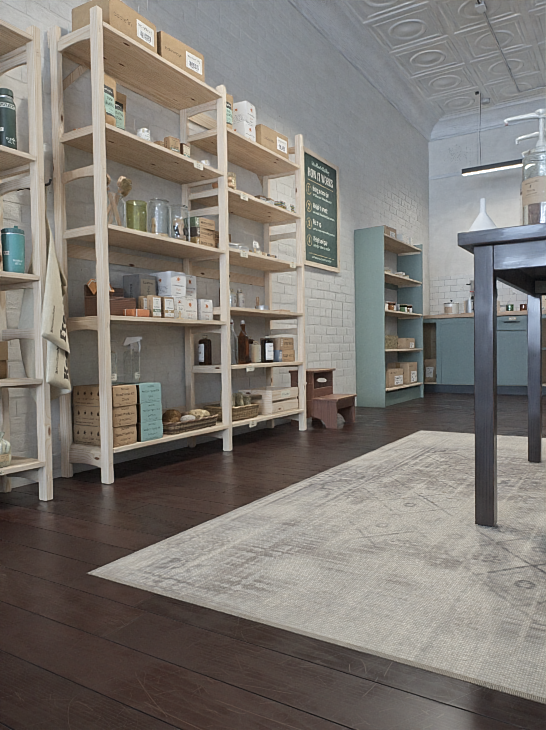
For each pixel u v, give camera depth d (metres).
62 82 2.493
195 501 2.096
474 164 6.941
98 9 2.330
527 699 0.899
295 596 1.273
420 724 0.844
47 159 2.490
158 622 1.172
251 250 3.550
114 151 2.657
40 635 1.126
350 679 0.961
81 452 2.475
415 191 6.787
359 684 0.946
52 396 2.211
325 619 1.163
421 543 1.600
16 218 2.365
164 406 3.124
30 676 0.985
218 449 3.166
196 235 2.947
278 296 4.136
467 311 6.515
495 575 1.371
